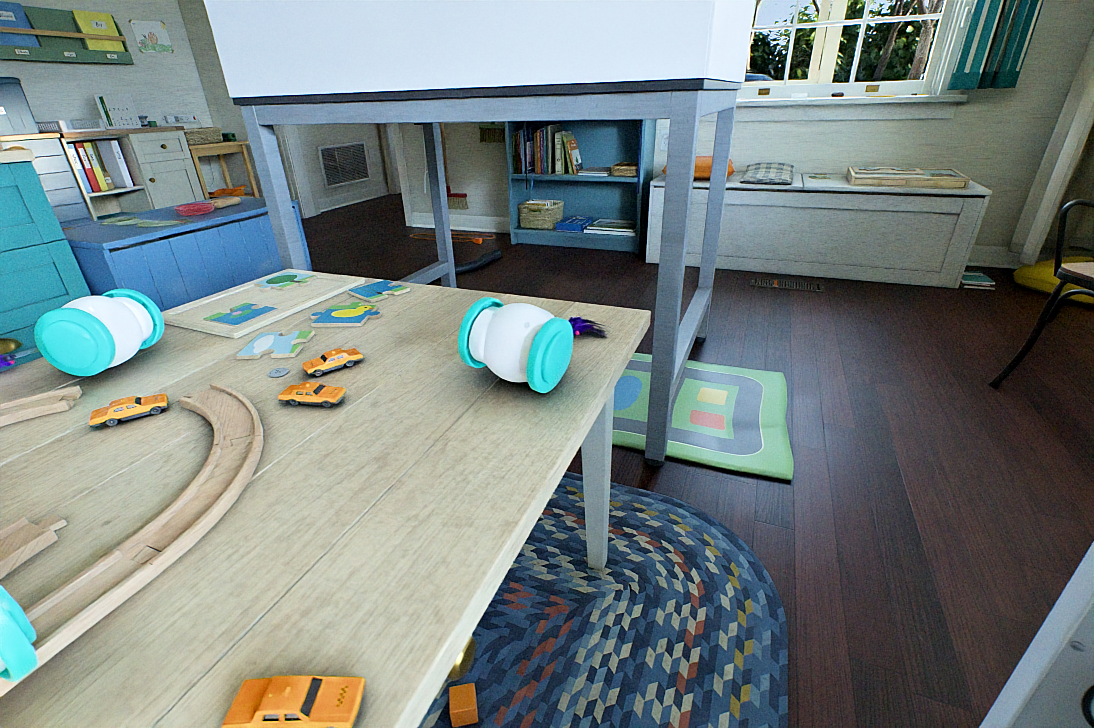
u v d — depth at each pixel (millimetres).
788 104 2761
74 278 1631
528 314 601
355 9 1131
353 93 1227
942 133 2617
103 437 570
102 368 672
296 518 450
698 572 1051
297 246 1568
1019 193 2602
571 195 3465
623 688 850
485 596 390
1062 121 2271
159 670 331
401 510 455
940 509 1193
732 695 836
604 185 3352
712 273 1899
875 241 2532
